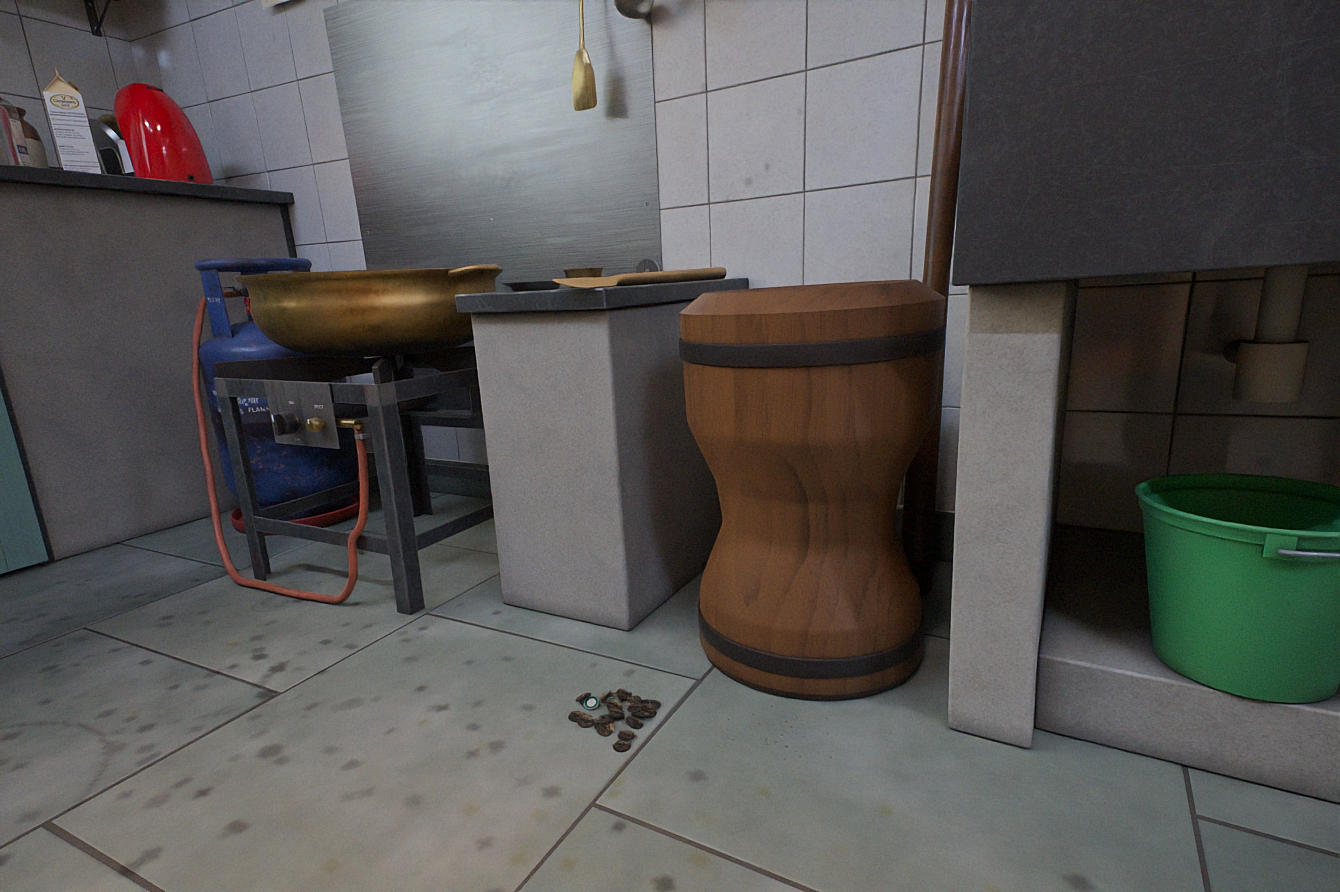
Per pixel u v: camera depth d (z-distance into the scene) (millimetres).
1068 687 902
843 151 1374
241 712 1078
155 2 2240
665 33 1492
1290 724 804
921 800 821
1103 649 916
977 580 874
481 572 1529
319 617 1367
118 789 934
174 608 1455
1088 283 1237
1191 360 1196
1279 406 1159
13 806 919
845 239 1407
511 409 1238
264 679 1161
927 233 1241
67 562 1761
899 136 1323
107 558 1770
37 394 1715
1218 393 1190
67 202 1738
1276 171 636
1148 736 873
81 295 1771
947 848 756
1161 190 673
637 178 1591
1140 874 722
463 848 788
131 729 1058
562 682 1090
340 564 1627
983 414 828
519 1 1635
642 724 968
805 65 1375
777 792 842
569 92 1625
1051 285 768
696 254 1567
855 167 1370
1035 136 709
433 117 1829
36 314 1704
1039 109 703
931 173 1235
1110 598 1047
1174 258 680
